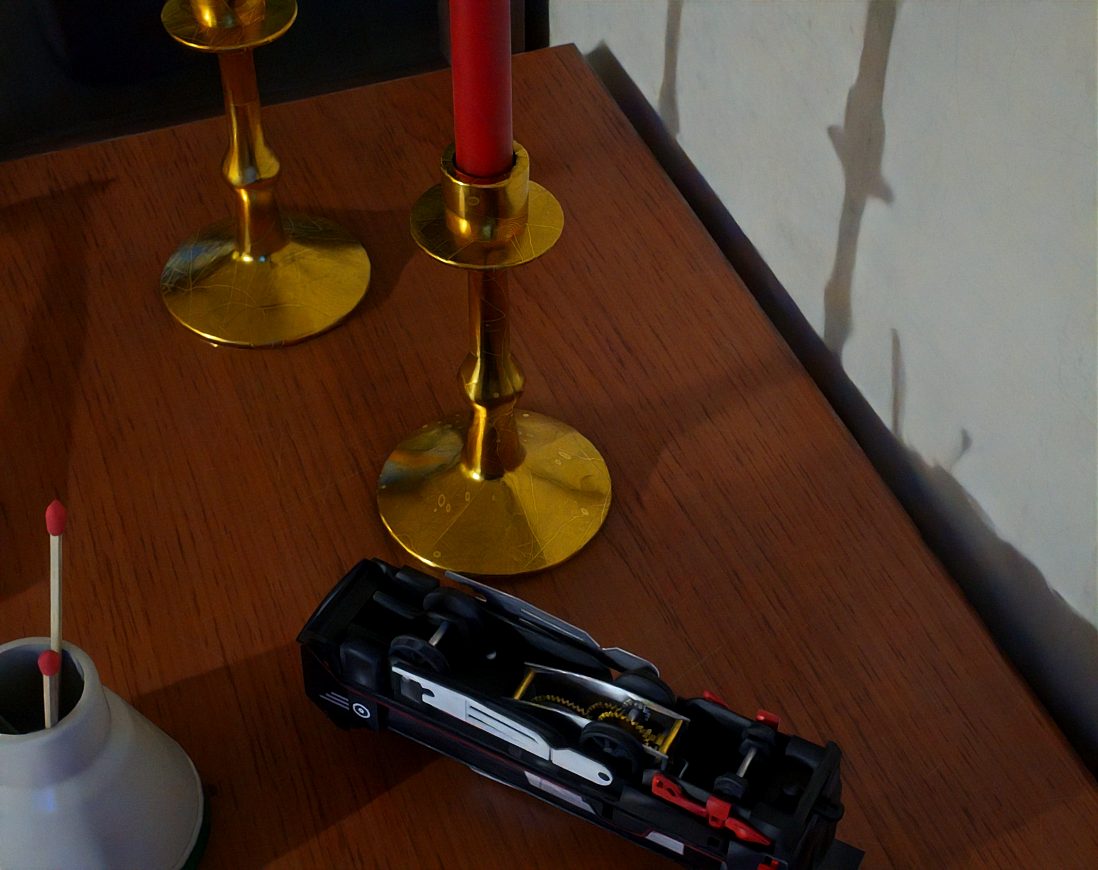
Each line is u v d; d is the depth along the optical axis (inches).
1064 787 25.36
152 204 34.43
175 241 33.67
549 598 27.73
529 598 27.73
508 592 27.82
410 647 23.60
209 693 26.50
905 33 26.64
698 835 22.77
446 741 24.39
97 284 32.82
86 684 22.57
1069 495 25.65
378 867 24.49
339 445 30.00
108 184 34.86
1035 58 23.65
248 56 29.42
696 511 28.97
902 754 25.75
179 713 26.25
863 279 30.00
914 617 27.47
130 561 28.26
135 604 27.66
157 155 35.49
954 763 25.64
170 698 26.44
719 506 29.05
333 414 30.50
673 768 24.02
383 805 25.17
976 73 25.10
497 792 25.31
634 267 33.14
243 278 31.94
